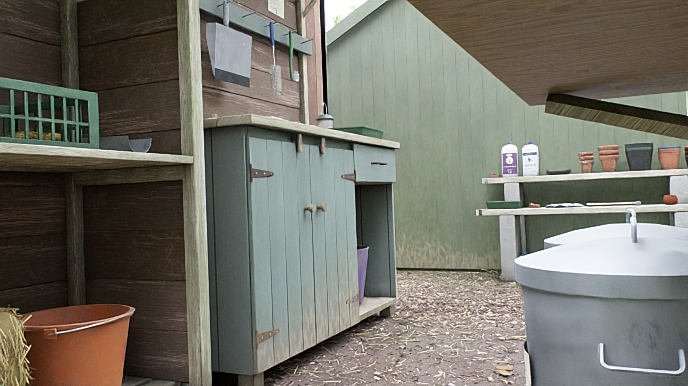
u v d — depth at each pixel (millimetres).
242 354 1853
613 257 892
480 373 1985
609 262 879
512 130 4367
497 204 3979
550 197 4255
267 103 2881
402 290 3740
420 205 4662
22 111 1520
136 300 1729
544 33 405
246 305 1846
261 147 1905
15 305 1643
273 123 1935
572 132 4193
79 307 1632
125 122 1746
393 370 2062
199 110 1627
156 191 1697
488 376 1950
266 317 1891
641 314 832
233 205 1867
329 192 2330
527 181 4092
